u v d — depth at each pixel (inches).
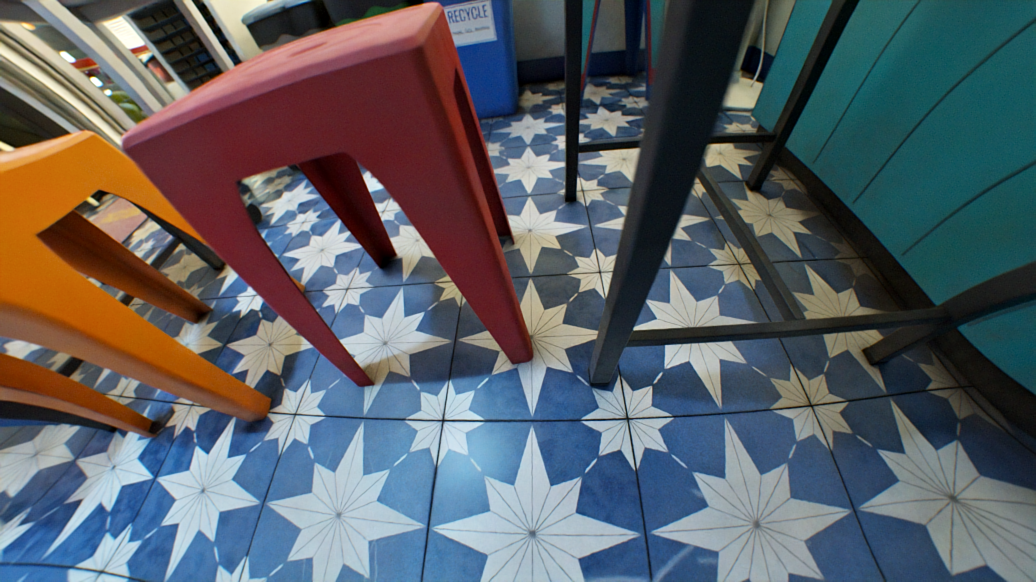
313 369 21.60
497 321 15.76
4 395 12.65
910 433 13.19
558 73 52.13
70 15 18.05
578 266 24.21
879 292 18.69
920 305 16.64
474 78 40.45
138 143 6.97
